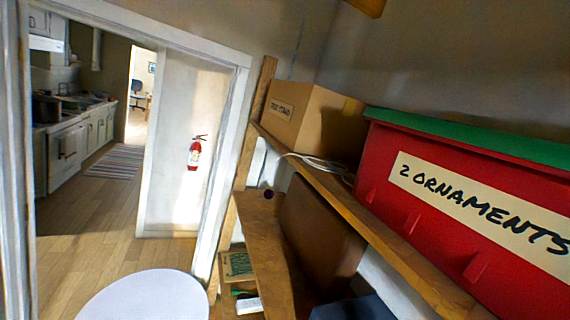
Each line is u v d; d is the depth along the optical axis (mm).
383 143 355
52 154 2457
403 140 322
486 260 222
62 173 2729
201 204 2558
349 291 721
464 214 243
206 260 1395
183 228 2585
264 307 585
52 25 2623
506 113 445
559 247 180
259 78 1009
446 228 259
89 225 2379
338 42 1044
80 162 3154
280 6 1026
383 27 793
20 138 946
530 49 427
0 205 909
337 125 664
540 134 397
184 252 2410
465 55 531
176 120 2142
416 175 298
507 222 210
